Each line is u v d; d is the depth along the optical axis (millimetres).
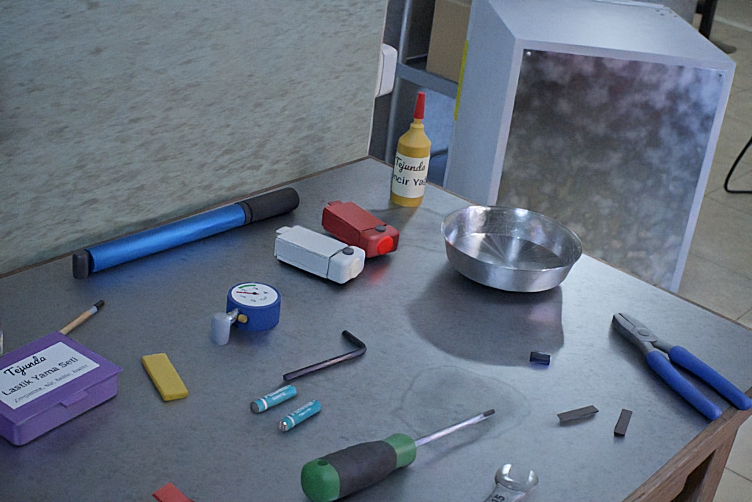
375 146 3252
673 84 2274
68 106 1054
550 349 1059
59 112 1049
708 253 3444
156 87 1131
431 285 1145
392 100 3120
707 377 1028
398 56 3061
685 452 932
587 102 2275
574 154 2327
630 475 893
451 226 1205
